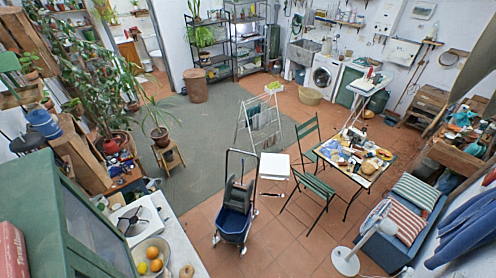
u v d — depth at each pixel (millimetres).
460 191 2145
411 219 1937
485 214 1015
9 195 484
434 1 2965
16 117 1215
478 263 1046
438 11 2977
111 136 2424
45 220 440
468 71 495
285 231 2360
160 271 1275
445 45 3070
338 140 2262
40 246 402
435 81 3337
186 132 3620
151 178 2638
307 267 2092
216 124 3795
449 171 2410
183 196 2678
